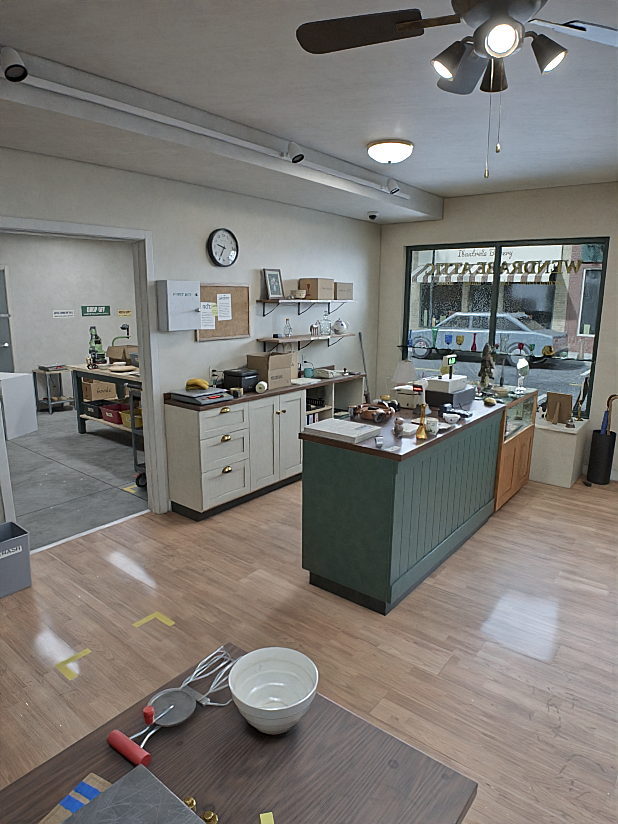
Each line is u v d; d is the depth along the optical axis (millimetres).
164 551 3419
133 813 571
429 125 3108
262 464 4272
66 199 3092
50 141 2697
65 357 7903
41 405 7701
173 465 3949
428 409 3381
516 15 1258
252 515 4007
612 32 1317
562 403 4633
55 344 7749
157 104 2652
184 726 937
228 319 4260
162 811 575
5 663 2315
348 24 1365
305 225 4868
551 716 2038
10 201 2844
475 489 3509
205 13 1853
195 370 4088
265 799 794
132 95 2534
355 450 2659
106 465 5157
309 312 5105
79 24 1905
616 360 4633
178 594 2920
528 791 1709
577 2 1718
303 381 4673
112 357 6190
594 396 4803
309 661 977
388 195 4534
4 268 7002
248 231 4312
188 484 3869
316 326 4988
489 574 3150
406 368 5633
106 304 8312
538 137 3271
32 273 7323
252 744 900
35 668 2292
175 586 3002
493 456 3717
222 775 836
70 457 5401
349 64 2287
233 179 3669
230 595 2919
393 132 3259
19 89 2124
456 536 3315
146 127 2625
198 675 1072
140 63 2265
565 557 3350
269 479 4357
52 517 3917
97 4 1771
